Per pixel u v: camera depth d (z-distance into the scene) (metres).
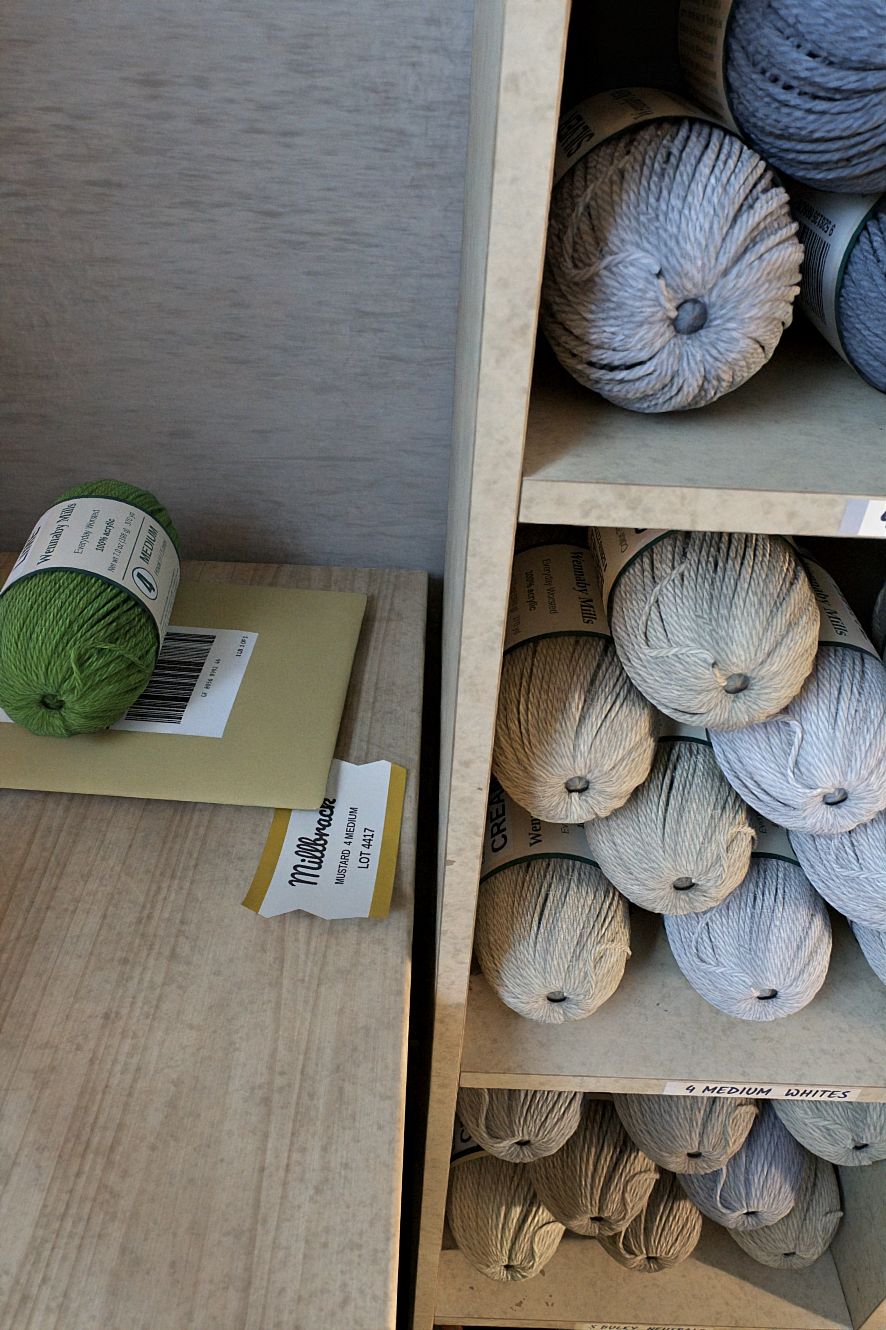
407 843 0.512
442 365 0.661
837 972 0.567
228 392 0.675
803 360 0.395
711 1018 0.539
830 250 0.348
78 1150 0.377
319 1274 0.346
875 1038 0.533
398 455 0.702
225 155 0.584
